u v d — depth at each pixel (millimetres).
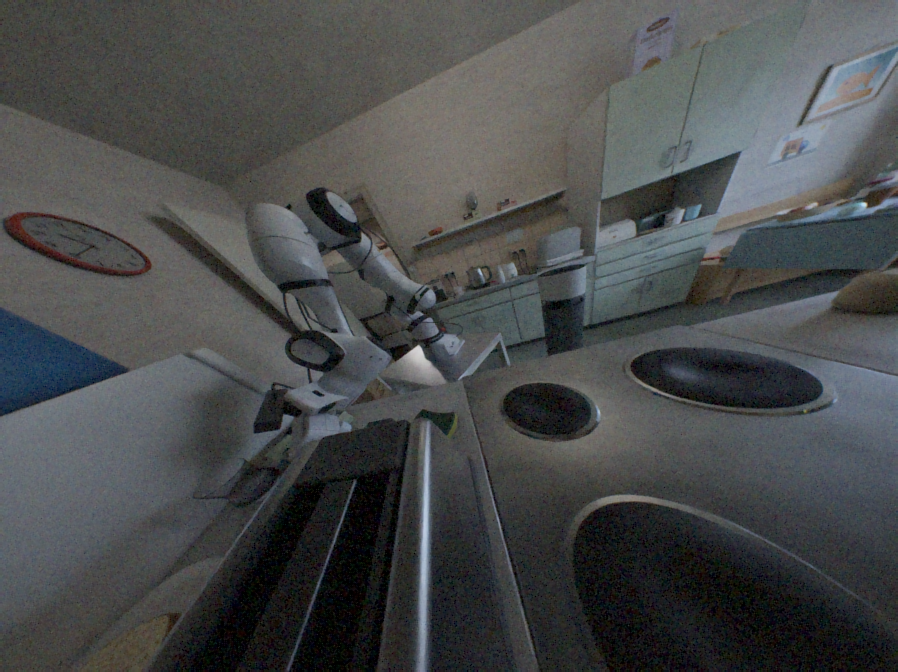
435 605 96
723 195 1251
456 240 1626
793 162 1392
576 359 448
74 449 275
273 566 140
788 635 126
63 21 550
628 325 1775
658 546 173
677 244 1416
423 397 500
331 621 108
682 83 936
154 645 204
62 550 243
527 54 1051
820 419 223
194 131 944
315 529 136
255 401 509
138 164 950
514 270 1575
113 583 261
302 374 1290
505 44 1028
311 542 130
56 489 254
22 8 513
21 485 238
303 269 344
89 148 813
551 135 1253
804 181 1466
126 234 802
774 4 986
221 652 107
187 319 864
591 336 1800
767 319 379
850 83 1159
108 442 301
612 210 1521
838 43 1071
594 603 158
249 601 124
